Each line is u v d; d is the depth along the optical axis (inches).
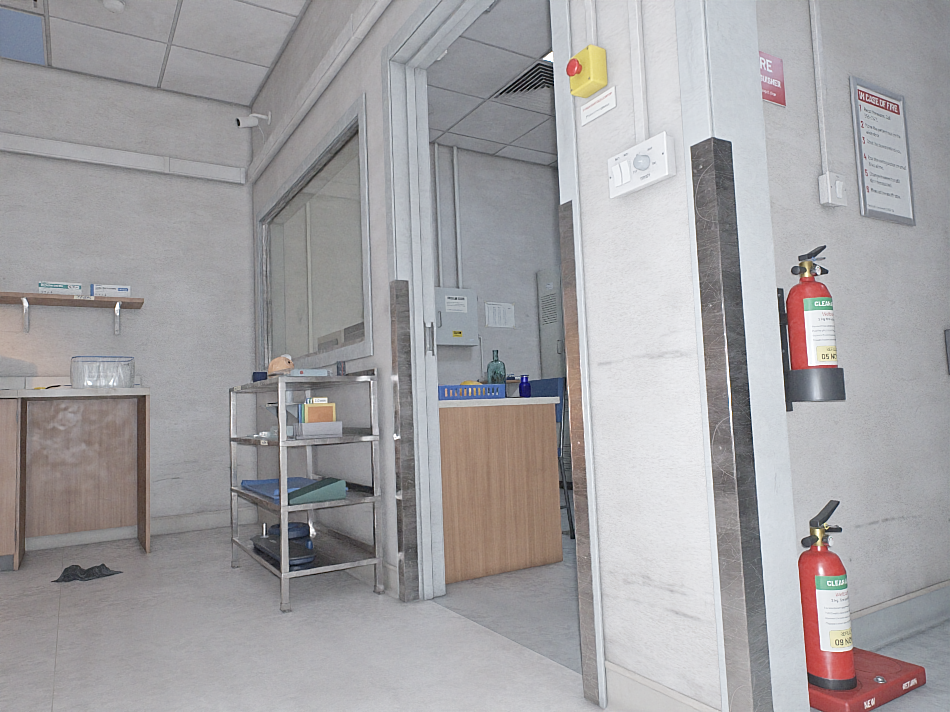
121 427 159.33
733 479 48.48
